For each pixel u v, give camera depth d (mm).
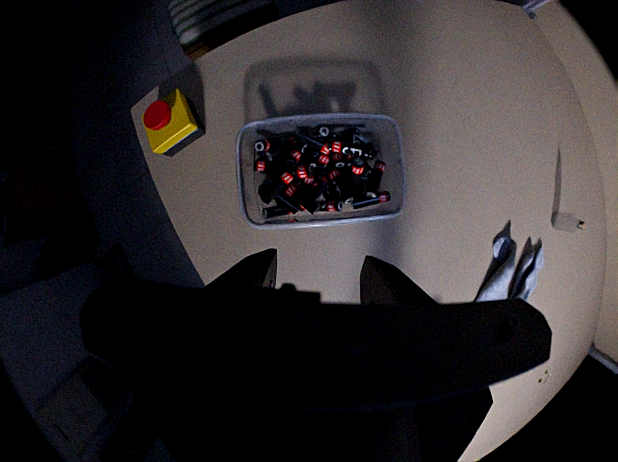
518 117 331
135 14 850
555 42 265
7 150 378
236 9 591
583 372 1349
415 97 323
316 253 351
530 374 432
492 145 338
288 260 350
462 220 353
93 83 921
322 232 347
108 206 1058
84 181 1024
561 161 347
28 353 355
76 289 870
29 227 621
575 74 271
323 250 350
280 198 295
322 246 350
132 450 528
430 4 291
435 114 328
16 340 308
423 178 342
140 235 1092
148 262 1114
